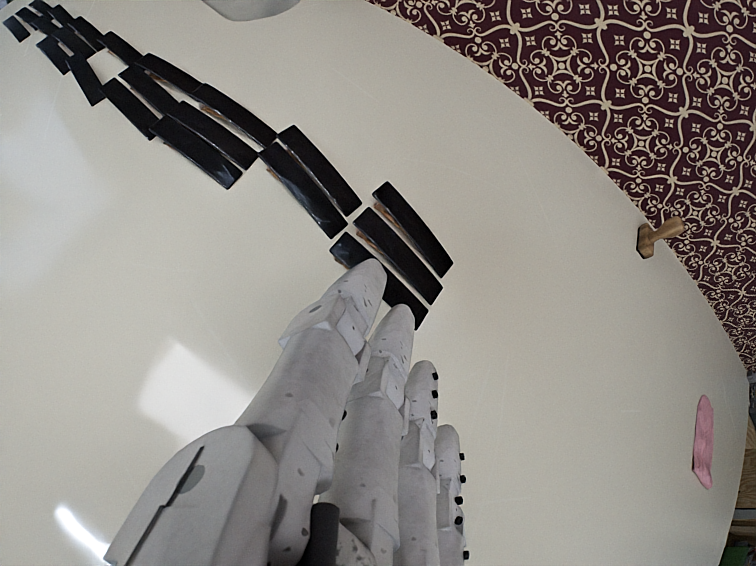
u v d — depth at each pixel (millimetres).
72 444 131
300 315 68
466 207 285
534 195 325
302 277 218
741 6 125
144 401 160
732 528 1028
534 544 201
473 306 254
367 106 290
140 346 169
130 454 145
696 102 248
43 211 165
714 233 350
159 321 178
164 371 170
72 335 153
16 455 109
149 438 153
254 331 197
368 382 70
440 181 286
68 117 190
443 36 373
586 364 276
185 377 174
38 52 190
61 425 132
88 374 151
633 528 235
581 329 287
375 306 81
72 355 150
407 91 316
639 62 262
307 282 218
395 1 355
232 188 222
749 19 128
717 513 300
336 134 267
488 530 196
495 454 219
